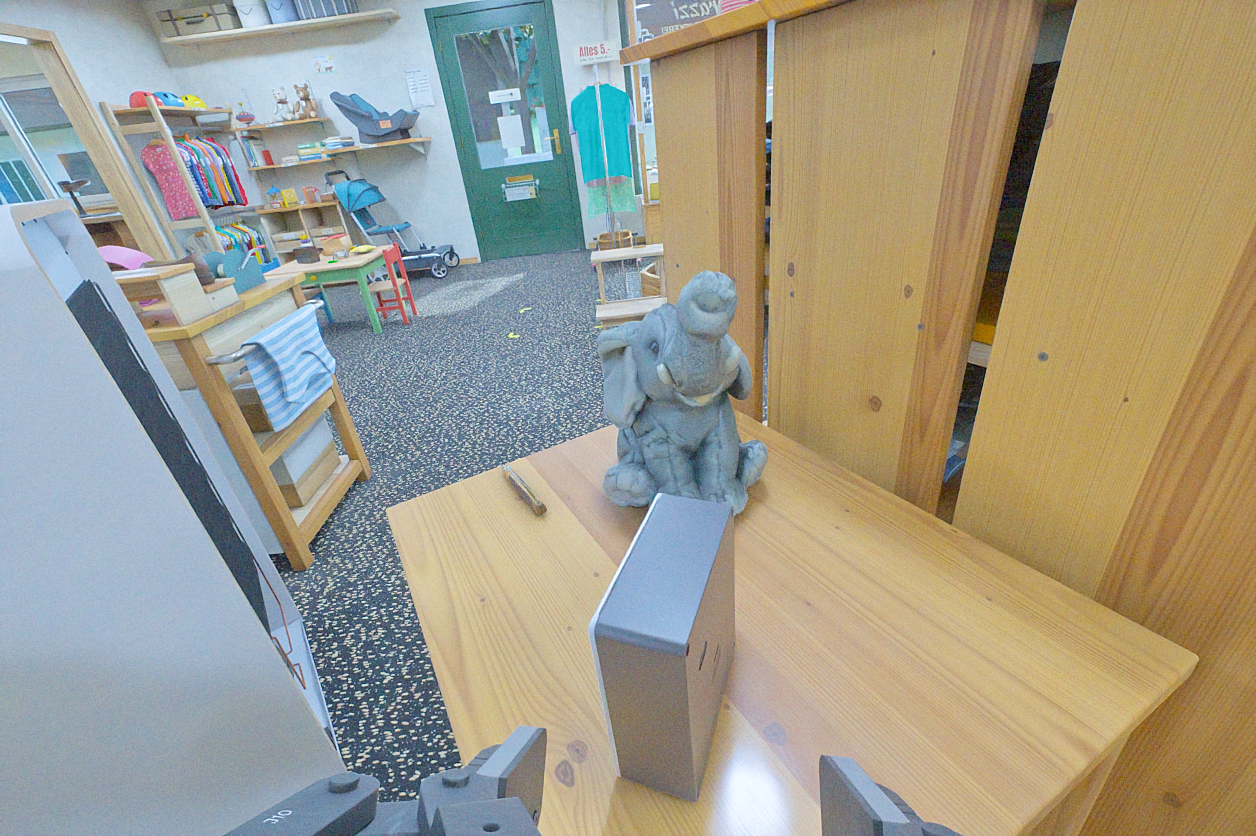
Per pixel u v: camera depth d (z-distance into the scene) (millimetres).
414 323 4016
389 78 4963
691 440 550
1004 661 395
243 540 1345
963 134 447
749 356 778
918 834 92
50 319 665
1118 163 372
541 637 463
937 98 455
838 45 515
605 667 300
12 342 654
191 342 1366
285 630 1482
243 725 969
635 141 5224
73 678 799
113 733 853
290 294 1797
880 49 483
